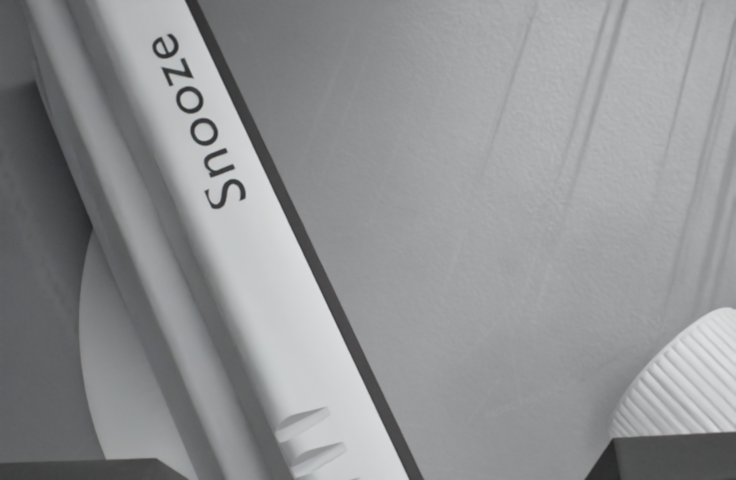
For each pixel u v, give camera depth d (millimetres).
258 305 179
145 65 192
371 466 172
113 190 209
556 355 280
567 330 283
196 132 188
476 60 306
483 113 301
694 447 97
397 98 300
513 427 274
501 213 292
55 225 282
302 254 182
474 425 273
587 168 298
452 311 282
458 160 296
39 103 293
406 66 304
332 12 307
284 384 175
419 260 286
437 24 309
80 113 214
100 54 204
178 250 200
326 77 301
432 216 290
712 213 296
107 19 194
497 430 273
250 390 182
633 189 297
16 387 268
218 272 181
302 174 291
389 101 300
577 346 282
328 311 179
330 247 285
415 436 271
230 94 191
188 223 184
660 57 310
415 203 291
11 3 302
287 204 185
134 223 207
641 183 297
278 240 183
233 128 189
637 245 291
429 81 303
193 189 185
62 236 281
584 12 313
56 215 283
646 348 283
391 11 309
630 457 97
